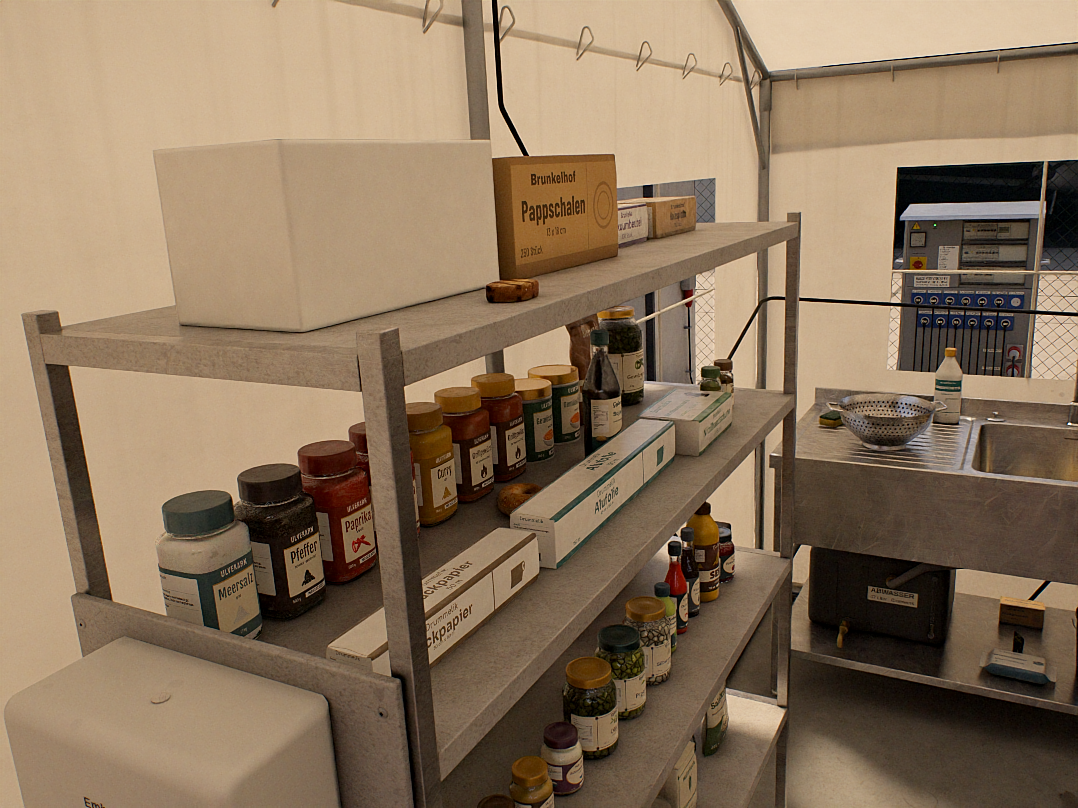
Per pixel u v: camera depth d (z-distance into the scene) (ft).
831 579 10.354
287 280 2.662
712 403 5.507
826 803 8.630
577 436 5.625
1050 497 8.426
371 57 4.749
